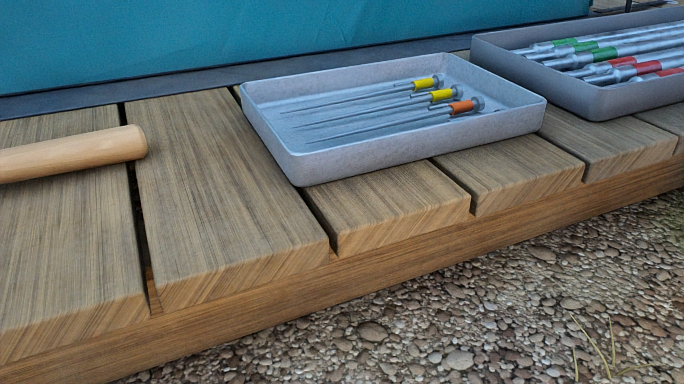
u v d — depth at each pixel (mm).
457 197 361
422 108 494
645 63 549
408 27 691
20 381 335
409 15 686
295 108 495
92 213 344
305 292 411
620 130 458
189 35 577
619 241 515
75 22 526
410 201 357
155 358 377
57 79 534
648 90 474
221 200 358
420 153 401
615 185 536
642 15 718
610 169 424
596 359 388
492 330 414
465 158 412
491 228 478
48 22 515
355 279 430
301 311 421
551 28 654
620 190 546
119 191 369
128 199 360
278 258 311
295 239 319
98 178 385
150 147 429
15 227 330
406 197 361
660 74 519
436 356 391
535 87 522
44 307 269
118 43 549
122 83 557
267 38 615
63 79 537
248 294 385
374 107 474
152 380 373
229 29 594
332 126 458
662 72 523
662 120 477
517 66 539
